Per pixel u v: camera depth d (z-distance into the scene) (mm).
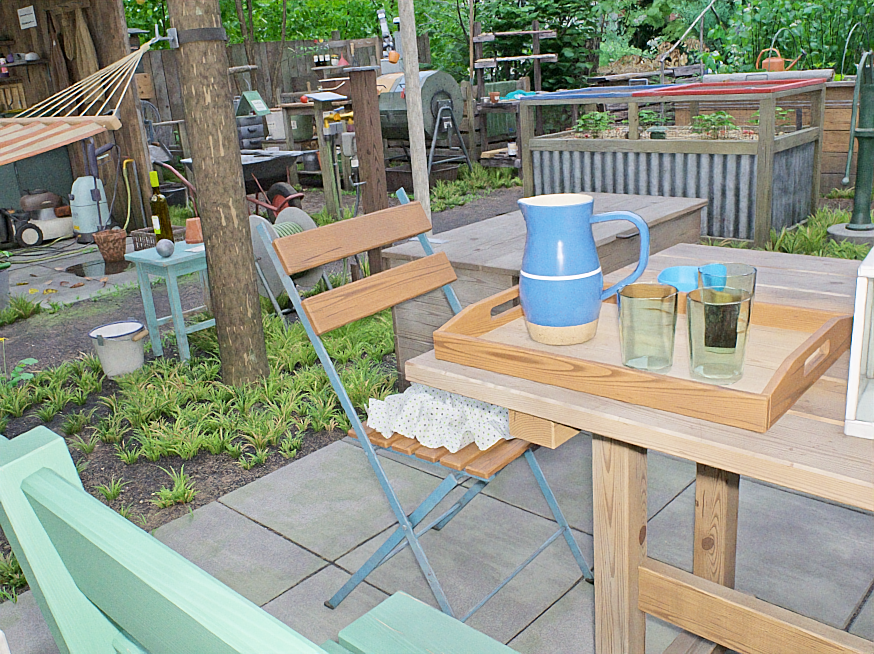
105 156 6178
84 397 3066
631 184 4794
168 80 10027
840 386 924
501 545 1975
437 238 2648
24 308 4322
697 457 835
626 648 1252
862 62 3978
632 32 17004
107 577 525
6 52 7336
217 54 2698
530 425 1009
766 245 4294
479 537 2015
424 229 1790
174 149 7511
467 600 1782
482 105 7516
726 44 9179
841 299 1225
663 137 4699
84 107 6575
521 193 7041
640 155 4693
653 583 1217
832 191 5901
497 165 7691
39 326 4179
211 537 2109
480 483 1916
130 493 2378
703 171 4465
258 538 2088
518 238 2554
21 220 6337
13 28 7092
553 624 1685
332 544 2035
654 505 2093
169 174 10031
